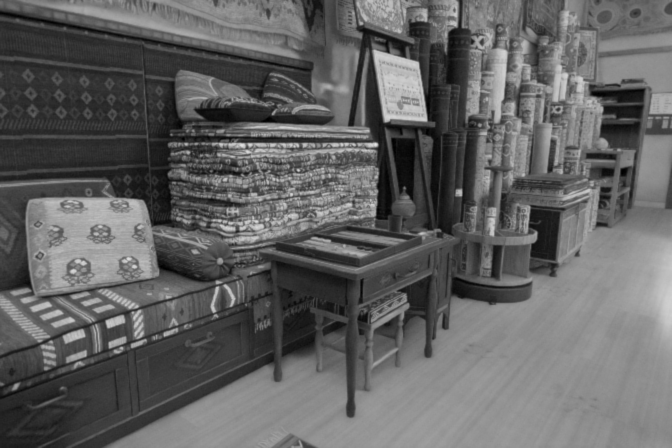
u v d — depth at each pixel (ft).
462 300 9.402
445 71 11.866
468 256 9.531
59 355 4.198
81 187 6.025
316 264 5.238
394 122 8.752
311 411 5.509
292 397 5.801
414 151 11.326
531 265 11.403
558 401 5.792
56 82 5.845
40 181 5.712
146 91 6.797
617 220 18.535
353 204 7.923
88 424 4.512
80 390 4.418
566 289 10.193
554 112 15.473
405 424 5.282
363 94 11.239
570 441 5.022
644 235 16.262
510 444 4.958
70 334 4.283
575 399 5.842
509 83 14.699
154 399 5.047
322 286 5.355
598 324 8.258
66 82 5.935
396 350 6.488
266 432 5.105
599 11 23.361
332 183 7.420
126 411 4.802
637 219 19.640
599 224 18.320
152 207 7.136
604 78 23.790
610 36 23.371
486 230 9.300
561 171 14.667
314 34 9.394
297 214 6.889
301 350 7.089
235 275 6.075
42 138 5.805
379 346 7.263
